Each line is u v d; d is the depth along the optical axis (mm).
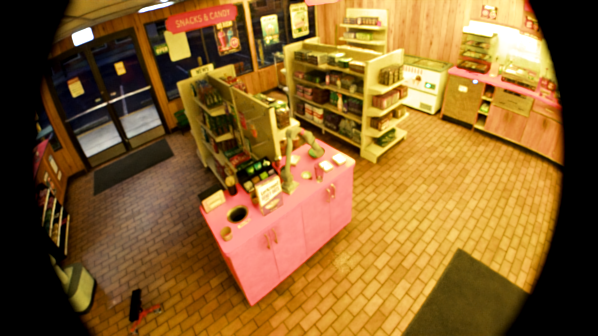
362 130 3557
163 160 4317
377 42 5351
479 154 3501
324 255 2499
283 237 1981
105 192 3722
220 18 2867
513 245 2236
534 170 3045
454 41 4291
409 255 2376
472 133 3971
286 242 2034
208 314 2106
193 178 3796
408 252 2405
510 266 2066
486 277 2041
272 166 2262
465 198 2861
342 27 6374
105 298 2236
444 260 2270
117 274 2479
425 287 2091
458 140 3854
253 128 2265
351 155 3844
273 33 6000
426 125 4332
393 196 3049
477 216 2619
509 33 3454
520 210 2565
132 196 3578
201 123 3381
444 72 4231
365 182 3313
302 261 2322
